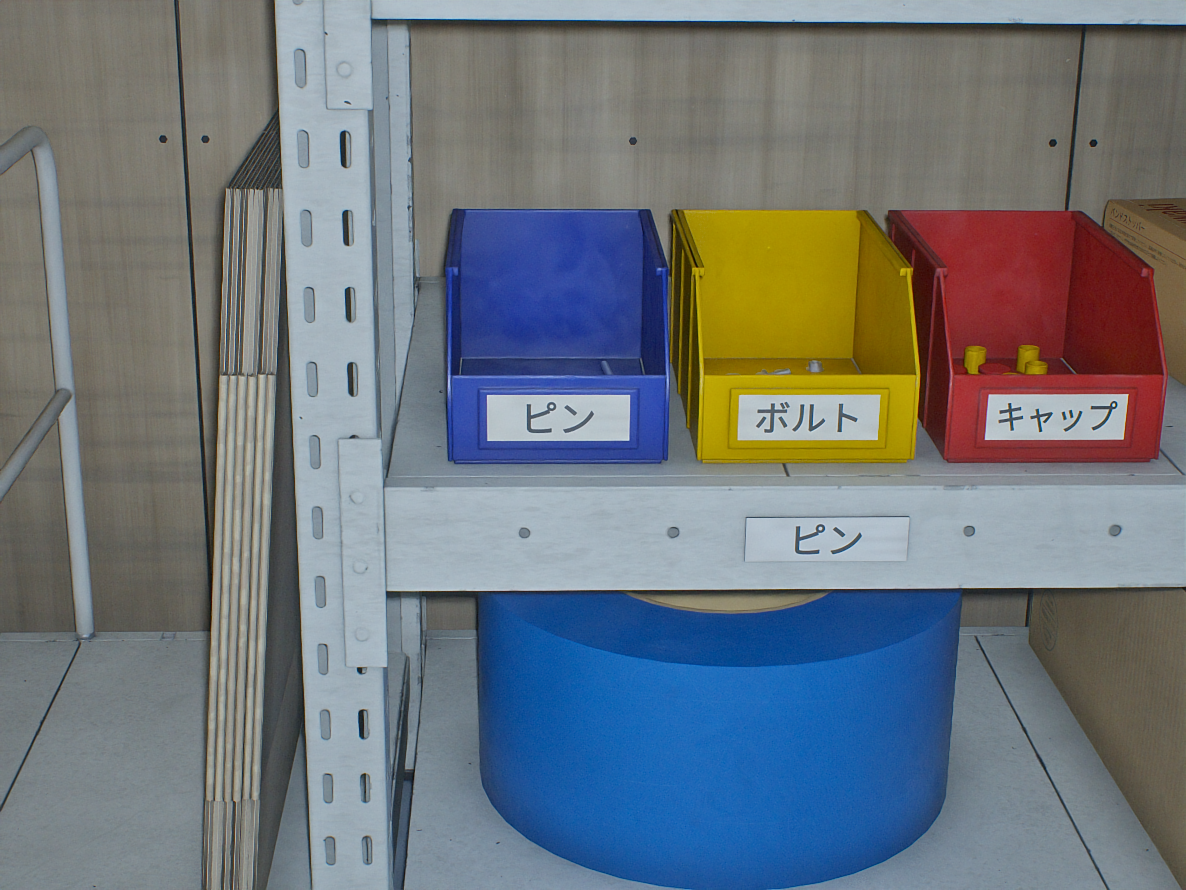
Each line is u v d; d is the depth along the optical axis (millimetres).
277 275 1242
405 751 1852
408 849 1537
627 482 1298
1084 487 1303
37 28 1770
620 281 1528
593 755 1479
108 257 1844
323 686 1330
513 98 1809
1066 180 1856
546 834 1534
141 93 1794
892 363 1396
